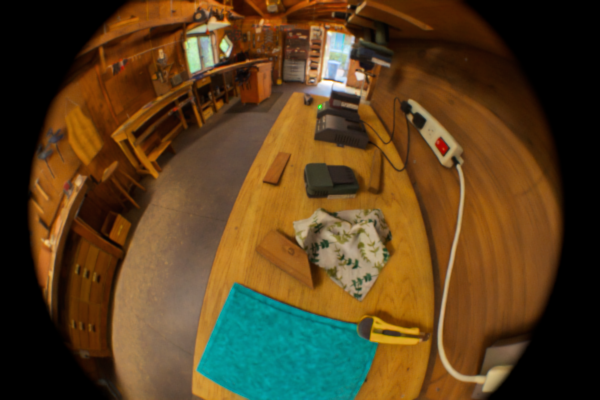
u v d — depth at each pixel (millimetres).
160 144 1621
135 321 628
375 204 334
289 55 3129
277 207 316
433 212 269
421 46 178
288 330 193
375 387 123
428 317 190
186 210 1307
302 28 2544
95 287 437
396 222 310
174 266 1009
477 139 127
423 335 161
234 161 1689
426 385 86
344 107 496
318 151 423
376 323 199
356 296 227
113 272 744
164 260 1019
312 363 162
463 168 177
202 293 934
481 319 70
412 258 264
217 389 114
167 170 1612
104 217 907
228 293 221
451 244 199
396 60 345
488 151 106
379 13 123
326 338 186
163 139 1774
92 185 492
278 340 182
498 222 93
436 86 200
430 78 210
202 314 194
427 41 142
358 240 272
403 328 171
